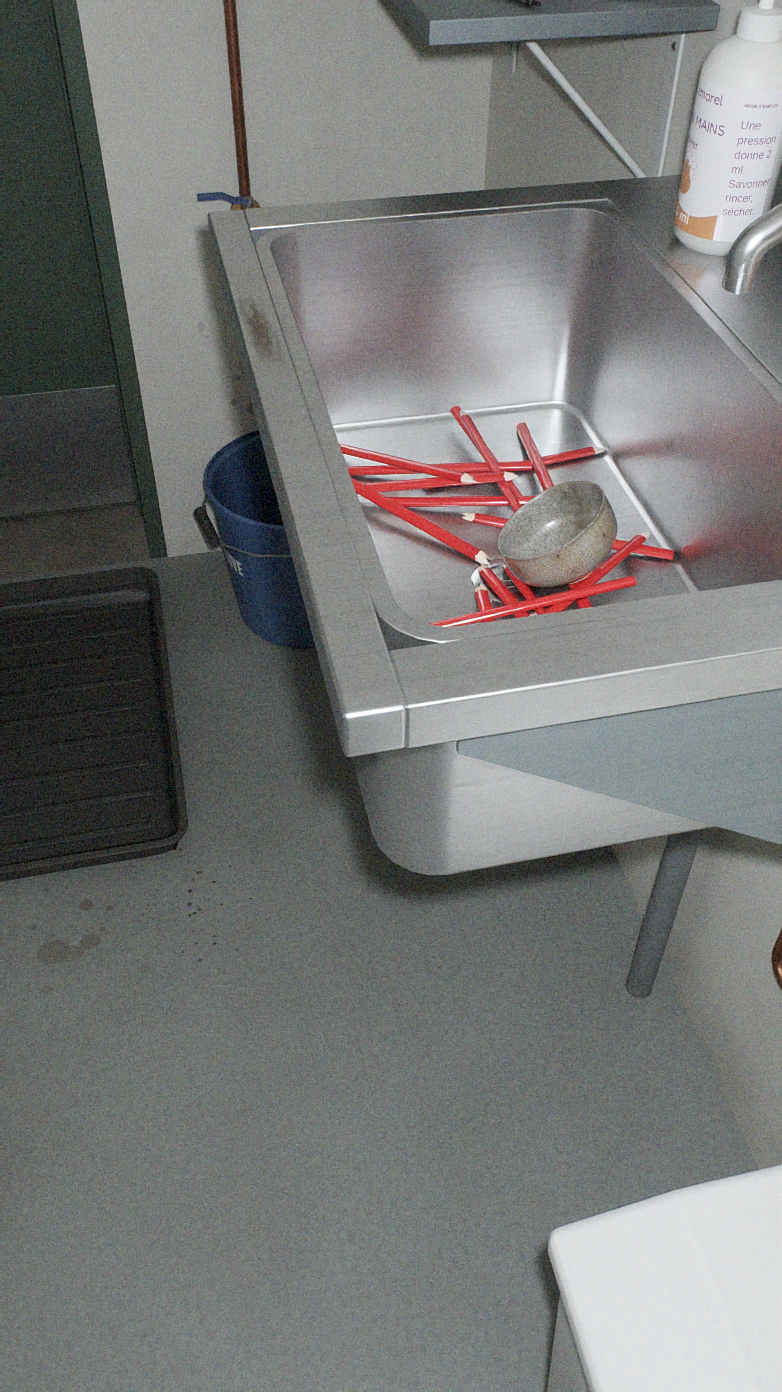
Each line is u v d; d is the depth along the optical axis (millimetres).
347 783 1644
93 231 1609
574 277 992
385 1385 1093
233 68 1483
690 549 883
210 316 1733
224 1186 1228
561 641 556
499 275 978
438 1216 1207
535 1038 1357
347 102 1564
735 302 824
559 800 666
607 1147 1262
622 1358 682
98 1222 1200
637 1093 1308
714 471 824
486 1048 1347
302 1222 1201
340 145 1602
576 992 1402
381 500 938
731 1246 714
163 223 1621
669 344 866
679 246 894
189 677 1801
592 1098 1303
